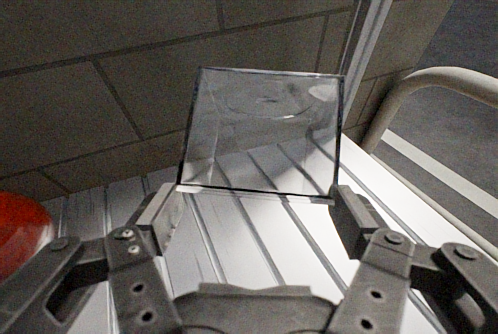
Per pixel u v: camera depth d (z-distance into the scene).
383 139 1.660
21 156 0.421
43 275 0.071
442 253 0.076
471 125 1.710
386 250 0.077
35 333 0.065
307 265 0.291
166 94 0.433
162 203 0.106
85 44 0.329
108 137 0.457
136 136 0.480
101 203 0.374
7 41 0.297
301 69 0.504
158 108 0.449
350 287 0.060
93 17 0.310
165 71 0.400
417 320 0.247
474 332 0.064
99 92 0.386
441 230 0.312
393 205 0.342
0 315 0.060
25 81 0.336
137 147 0.502
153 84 0.409
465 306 0.077
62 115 0.392
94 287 0.089
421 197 0.717
